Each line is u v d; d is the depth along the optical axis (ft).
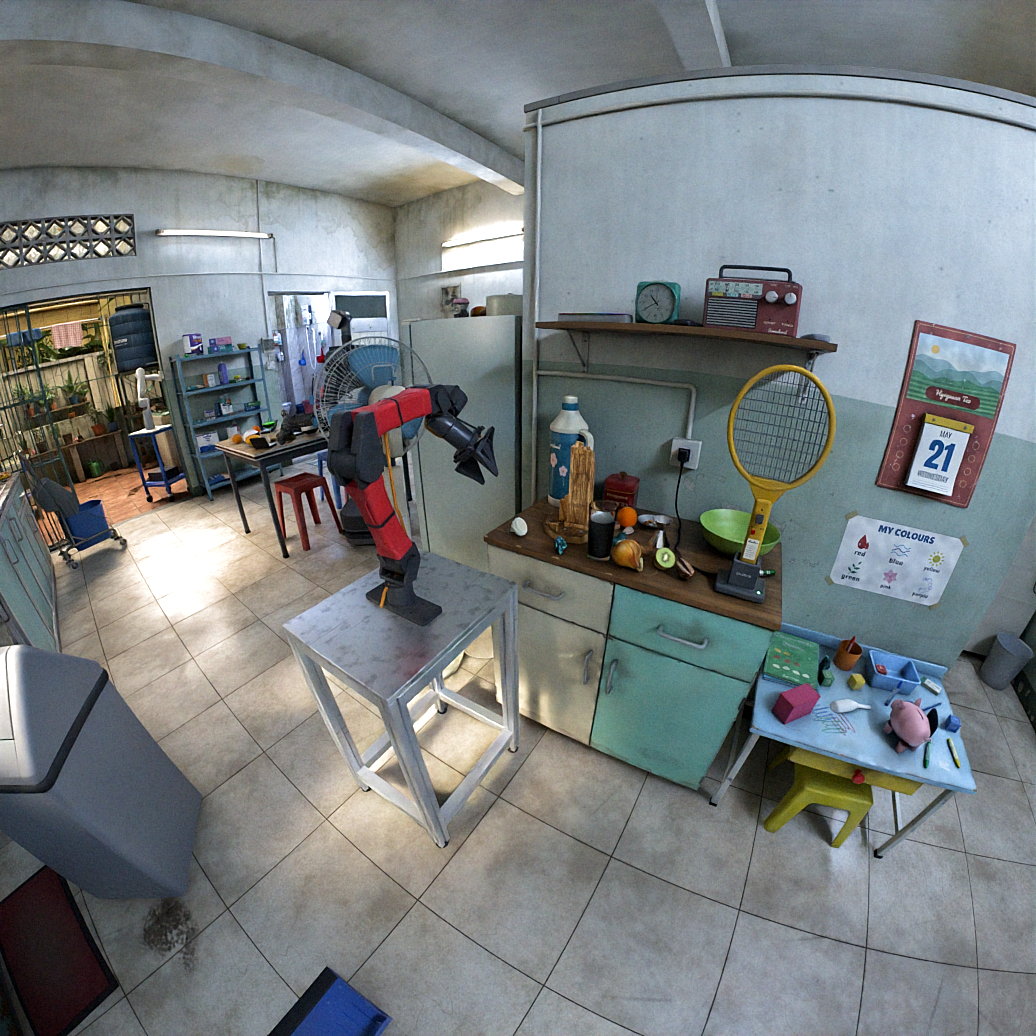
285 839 3.021
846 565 3.343
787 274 2.732
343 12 3.674
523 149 9.901
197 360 10.206
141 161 6.193
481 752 4.229
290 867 2.781
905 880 2.396
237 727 4.125
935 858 2.479
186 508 10.423
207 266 9.432
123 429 15.031
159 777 2.603
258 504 10.726
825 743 2.631
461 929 2.516
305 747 4.044
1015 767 3.041
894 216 2.086
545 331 4.081
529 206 3.573
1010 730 3.551
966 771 2.094
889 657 3.210
